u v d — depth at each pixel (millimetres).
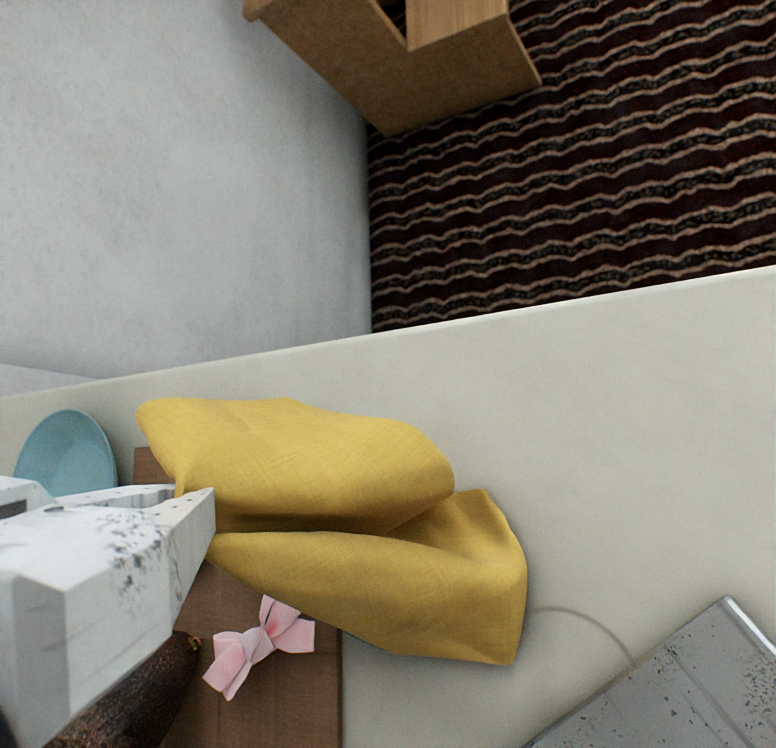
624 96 1187
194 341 925
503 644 288
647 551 278
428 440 264
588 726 268
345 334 1285
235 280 1018
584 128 1216
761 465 262
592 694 276
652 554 277
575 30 1258
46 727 118
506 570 282
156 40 934
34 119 748
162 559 148
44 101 763
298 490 231
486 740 298
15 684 116
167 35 954
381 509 263
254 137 1107
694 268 1078
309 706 342
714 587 263
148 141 896
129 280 838
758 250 1035
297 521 259
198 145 983
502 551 298
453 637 287
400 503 265
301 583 230
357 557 244
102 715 319
